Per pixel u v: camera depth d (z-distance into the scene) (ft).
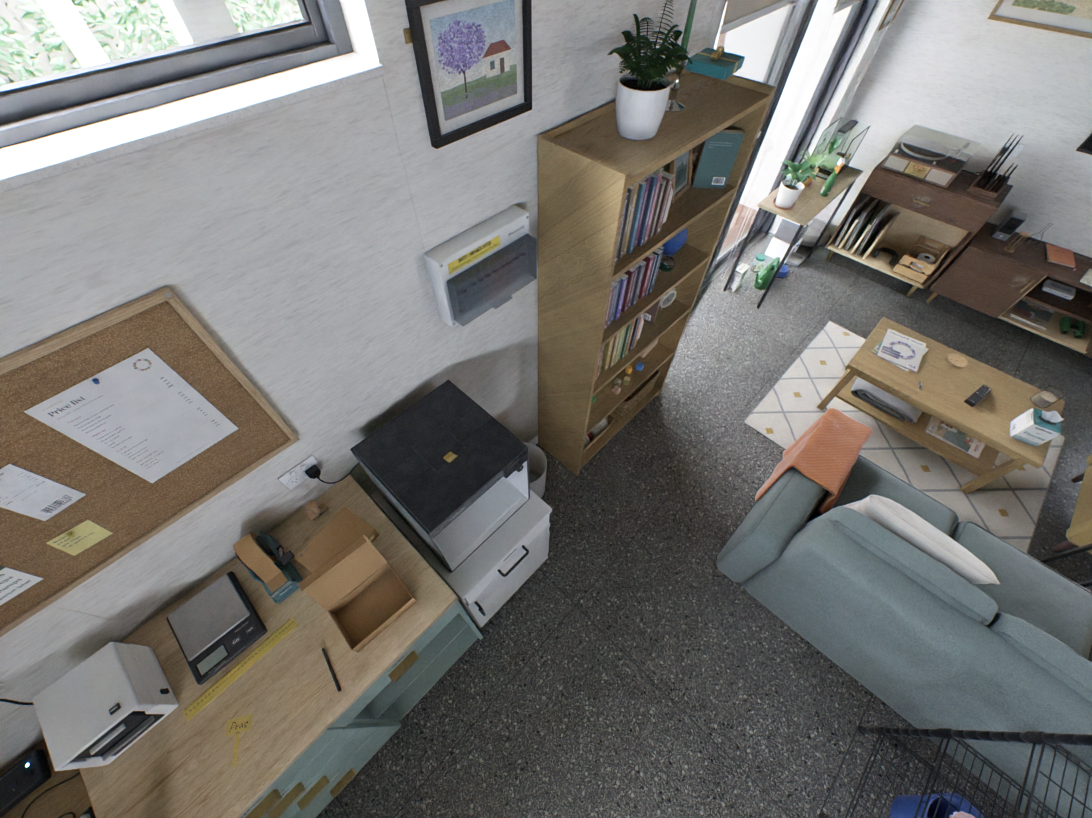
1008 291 9.881
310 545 4.385
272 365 3.548
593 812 5.590
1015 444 7.145
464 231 4.205
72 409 2.692
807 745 5.995
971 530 6.312
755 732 6.074
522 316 5.785
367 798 5.656
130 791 3.440
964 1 8.814
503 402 6.789
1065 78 8.530
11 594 3.069
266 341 3.392
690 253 6.560
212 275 2.860
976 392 7.652
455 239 4.110
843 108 10.804
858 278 11.773
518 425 7.689
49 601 3.280
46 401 2.576
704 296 11.323
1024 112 9.116
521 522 5.398
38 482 2.788
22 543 2.932
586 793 5.694
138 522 3.452
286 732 3.656
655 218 4.844
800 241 11.923
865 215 10.968
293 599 4.254
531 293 5.628
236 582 4.272
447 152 3.584
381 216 3.486
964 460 8.060
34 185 2.096
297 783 4.034
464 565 5.095
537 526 5.501
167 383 3.003
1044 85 8.746
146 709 3.464
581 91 4.259
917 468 8.444
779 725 6.121
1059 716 4.094
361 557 4.085
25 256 2.208
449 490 4.209
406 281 4.045
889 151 10.932
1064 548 7.396
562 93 4.102
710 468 8.439
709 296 11.324
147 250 2.544
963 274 10.250
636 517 7.860
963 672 4.509
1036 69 8.699
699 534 7.687
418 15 2.792
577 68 4.060
